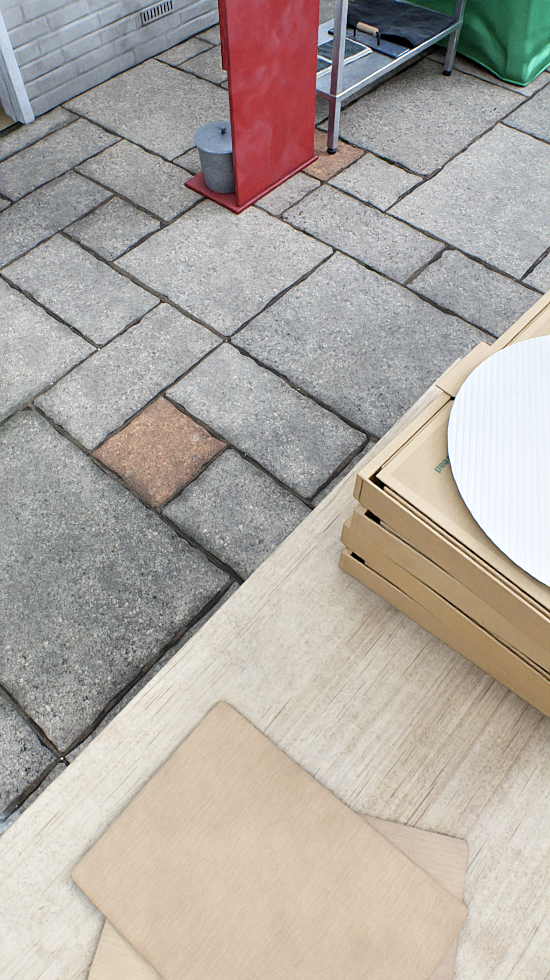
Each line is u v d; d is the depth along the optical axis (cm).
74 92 287.4
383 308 213.0
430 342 204.9
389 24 265.5
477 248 228.4
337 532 72.5
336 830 55.9
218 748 60.2
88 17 270.0
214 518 173.1
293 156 245.6
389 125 271.1
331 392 194.8
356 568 67.1
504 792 58.2
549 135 267.1
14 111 274.7
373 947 51.2
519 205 241.5
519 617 50.7
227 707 62.2
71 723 145.9
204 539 169.9
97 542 169.9
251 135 220.1
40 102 277.4
